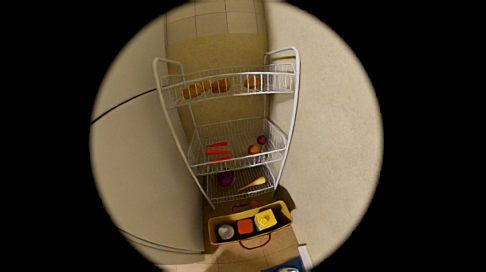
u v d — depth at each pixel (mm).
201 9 235
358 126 134
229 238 378
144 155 218
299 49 237
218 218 403
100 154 82
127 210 110
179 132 488
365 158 118
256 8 261
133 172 165
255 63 457
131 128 178
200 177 711
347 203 155
